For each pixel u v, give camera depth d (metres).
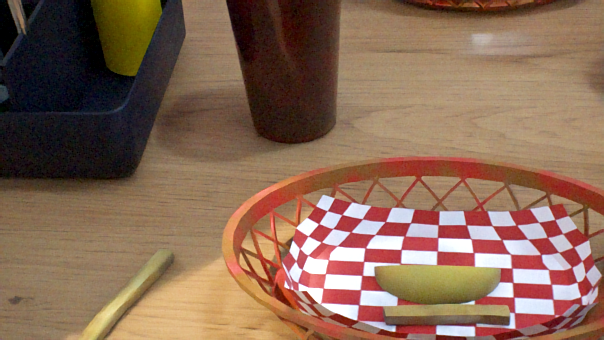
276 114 0.700
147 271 0.565
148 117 0.664
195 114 0.706
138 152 0.641
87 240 0.603
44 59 0.654
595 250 0.570
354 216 0.569
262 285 0.540
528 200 0.608
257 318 0.542
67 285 0.572
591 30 0.766
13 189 0.648
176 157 0.666
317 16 0.810
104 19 0.712
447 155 0.650
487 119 0.680
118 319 0.547
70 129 0.613
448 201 0.612
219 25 0.807
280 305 0.483
